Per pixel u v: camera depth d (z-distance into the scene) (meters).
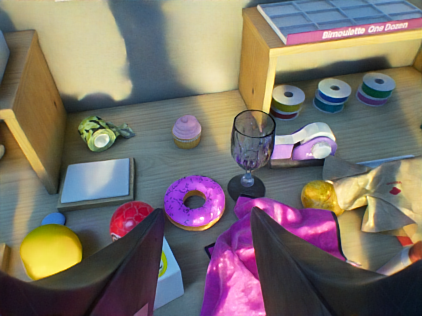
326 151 0.596
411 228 0.520
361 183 0.529
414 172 0.528
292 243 0.100
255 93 0.682
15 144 0.688
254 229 0.142
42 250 0.432
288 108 0.713
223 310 0.441
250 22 0.629
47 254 0.432
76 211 0.574
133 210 0.479
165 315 0.456
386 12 0.641
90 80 0.714
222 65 0.759
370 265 0.503
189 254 0.517
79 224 0.556
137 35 0.665
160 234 0.141
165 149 0.675
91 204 0.567
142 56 0.700
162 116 0.746
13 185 0.614
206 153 0.666
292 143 0.610
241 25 0.699
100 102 0.759
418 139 0.689
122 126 0.722
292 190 0.601
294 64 0.802
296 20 0.621
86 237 0.539
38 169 0.547
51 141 0.609
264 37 0.583
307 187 0.571
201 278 0.491
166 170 0.636
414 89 0.809
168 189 0.568
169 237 0.538
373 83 0.752
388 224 0.500
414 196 0.535
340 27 0.564
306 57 0.794
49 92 0.645
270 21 0.609
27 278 0.493
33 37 0.592
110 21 0.634
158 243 0.137
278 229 0.113
